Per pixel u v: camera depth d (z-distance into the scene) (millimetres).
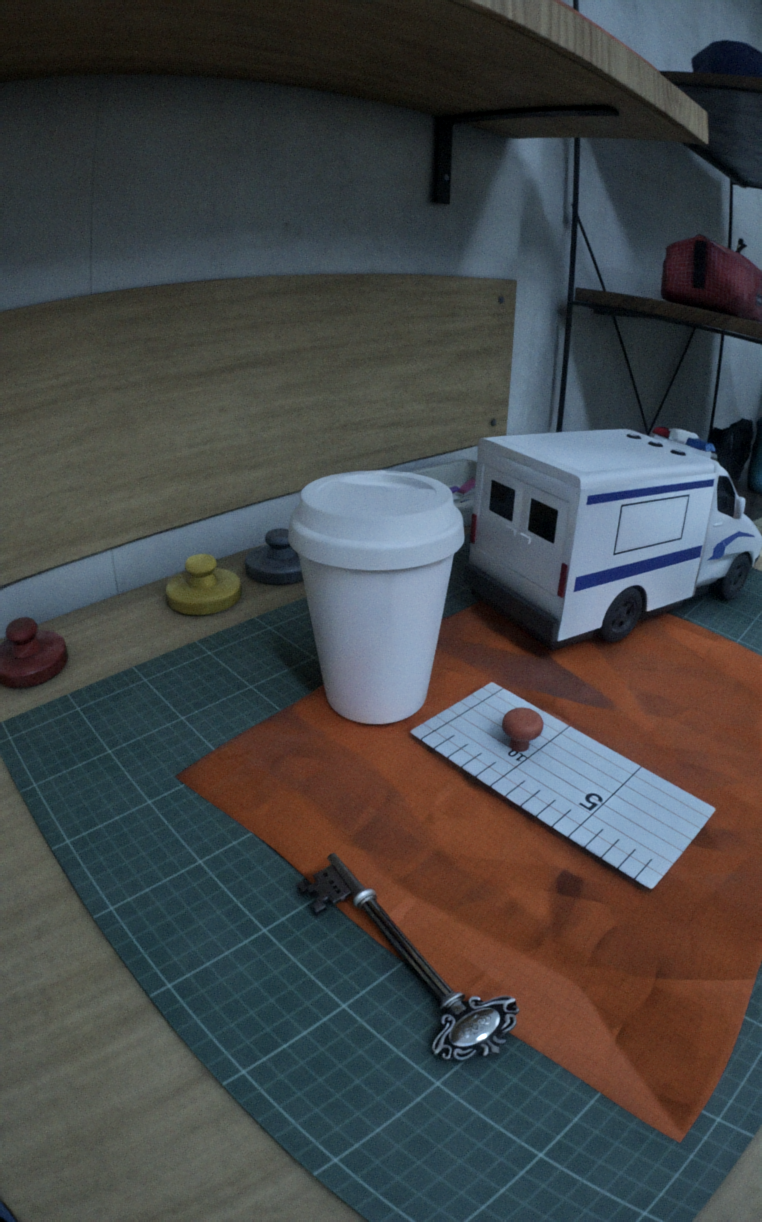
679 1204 132
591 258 808
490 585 463
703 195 991
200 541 560
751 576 580
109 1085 178
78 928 243
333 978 235
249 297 494
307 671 426
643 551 430
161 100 358
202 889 271
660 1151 156
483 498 459
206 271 460
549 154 669
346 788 334
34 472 423
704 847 296
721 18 837
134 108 348
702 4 770
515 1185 152
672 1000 219
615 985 229
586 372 897
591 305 746
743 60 573
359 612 333
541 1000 226
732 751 361
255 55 329
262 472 575
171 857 285
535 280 743
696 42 802
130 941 240
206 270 460
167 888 269
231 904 265
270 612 490
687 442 474
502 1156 164
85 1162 143
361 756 356
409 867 290
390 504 329
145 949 237
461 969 240
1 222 326
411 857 295
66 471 442
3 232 331
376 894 275
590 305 747
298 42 309
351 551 312
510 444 432
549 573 415
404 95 456
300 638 461
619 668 439
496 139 603
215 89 382
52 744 345
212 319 480
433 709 396
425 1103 185
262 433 559
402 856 295
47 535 449
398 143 524
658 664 444
